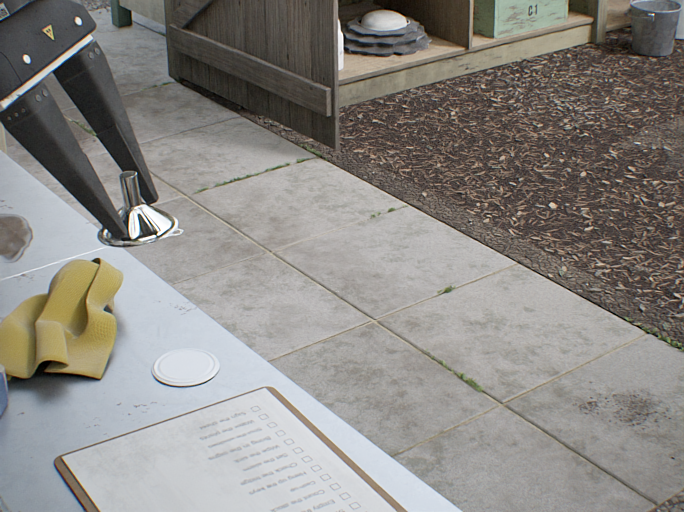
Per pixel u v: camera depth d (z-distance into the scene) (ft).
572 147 13.190
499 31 15.463
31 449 3.575
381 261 10.862
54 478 3.450
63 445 3.595
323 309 10.114
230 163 12.879
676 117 14.003
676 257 10.864
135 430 3.648
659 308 10.051
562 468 8.138
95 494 3.363
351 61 14.702
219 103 14.520
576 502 7.807
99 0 18.791
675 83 15.033
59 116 2.452
